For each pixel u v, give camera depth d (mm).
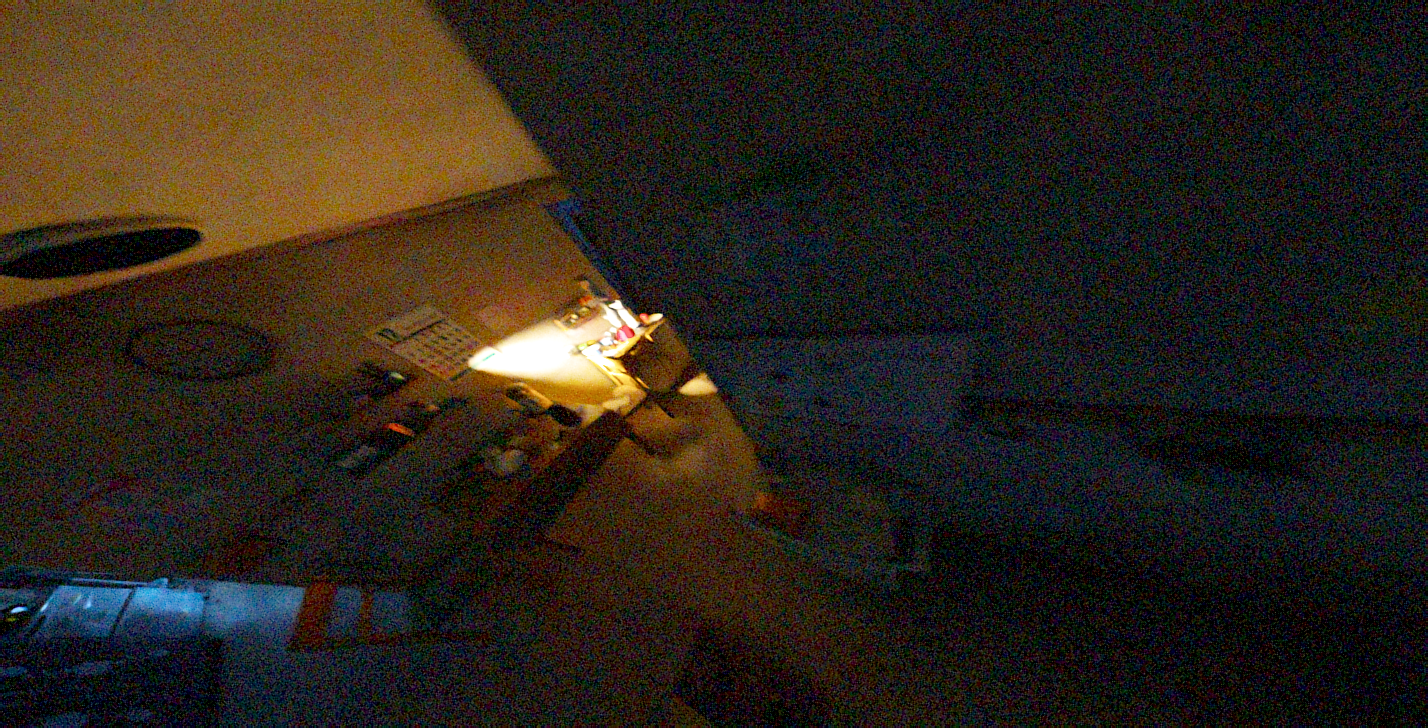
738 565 1523
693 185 445
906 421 735
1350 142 236
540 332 2296
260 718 1690
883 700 1032
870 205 387
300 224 1212
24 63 351
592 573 1741
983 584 1181
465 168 1342
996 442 699
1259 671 857
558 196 2365
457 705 1430
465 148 1119
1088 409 519
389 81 617
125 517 1096
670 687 1236
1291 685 826
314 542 1453
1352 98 221
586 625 1529
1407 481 443
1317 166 250
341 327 1493
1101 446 596
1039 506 876
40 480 986
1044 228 345
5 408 944
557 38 355
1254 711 814
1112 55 241
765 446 1248
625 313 2695
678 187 455
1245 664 872
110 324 1062
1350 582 677
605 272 4479
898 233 403
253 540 1291
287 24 425
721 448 2189
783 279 526
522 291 2177
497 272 2041
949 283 434
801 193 402
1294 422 417
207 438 1219
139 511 1115
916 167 340
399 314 1660
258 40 431
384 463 1637
